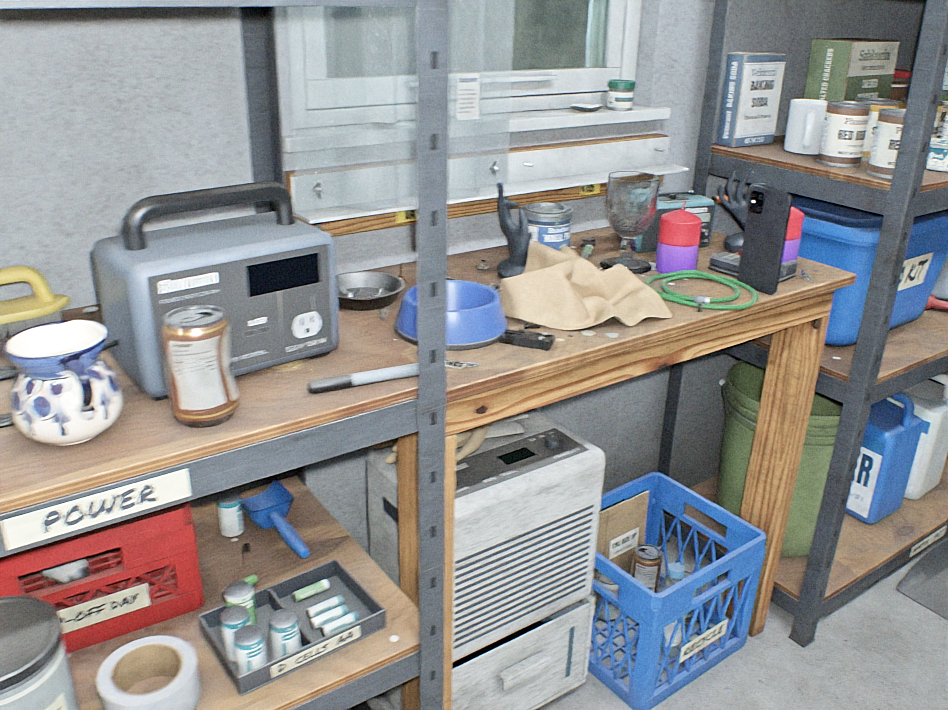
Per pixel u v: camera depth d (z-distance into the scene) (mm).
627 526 1833
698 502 1763
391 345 1111
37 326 783
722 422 2192
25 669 790
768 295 1327
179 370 783
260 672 965
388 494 1337
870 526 1961
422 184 817
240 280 860
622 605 1541
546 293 1184
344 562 1193
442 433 944
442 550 1010
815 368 1528
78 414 746
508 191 1413
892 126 1392
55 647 826
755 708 1588
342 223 1317
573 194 1573
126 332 845
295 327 919
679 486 1799
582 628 1514
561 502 1355
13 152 1049
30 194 1077
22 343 768
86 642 1022
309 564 1187
